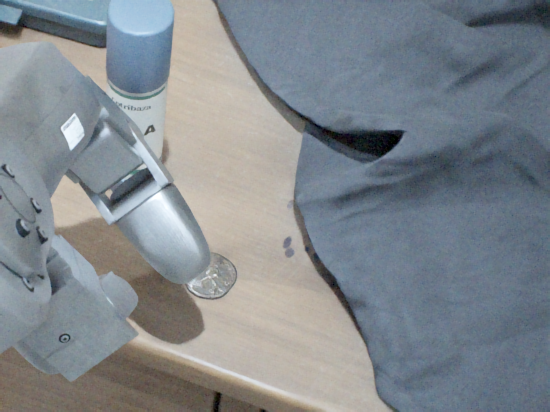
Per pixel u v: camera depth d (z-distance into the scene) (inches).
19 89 15.31
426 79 23.30
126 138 18.18
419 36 23.13
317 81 23.18
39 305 12.81
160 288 21.14
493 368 20.26
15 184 13.20
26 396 25.37
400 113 22.57
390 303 20.43
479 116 21.57
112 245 21.59
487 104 23.38
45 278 13.48
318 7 23.71
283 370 20.36
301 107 22.57
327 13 23.57
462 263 21.46
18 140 14.89
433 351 20.25
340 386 20.23
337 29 23.37
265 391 20.20
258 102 23.42
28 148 14.97
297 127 23.12
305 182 21.83
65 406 25.06
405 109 22.72
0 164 13.34
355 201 21.26
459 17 23.92
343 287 20.66
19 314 12.48
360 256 21.20
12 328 12.58
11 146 14.17
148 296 21.05
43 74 15.83
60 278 15.94
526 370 20.10
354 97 22.92
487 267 21.44
